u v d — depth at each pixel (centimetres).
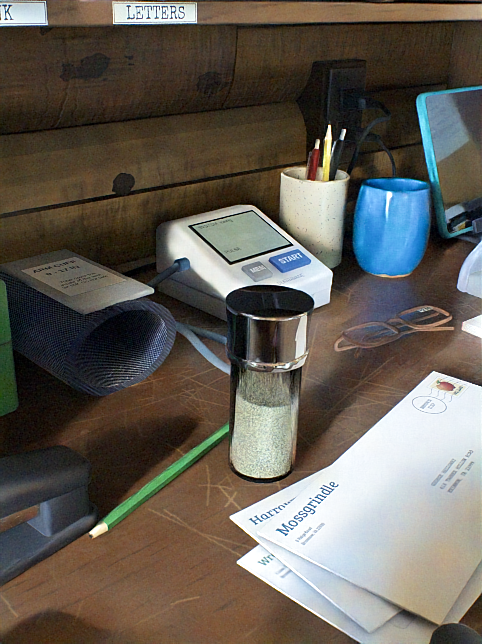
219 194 84.2
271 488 45.2
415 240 76.6
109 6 40.9
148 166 75.8
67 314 52.9
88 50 66.8
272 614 36.1
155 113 76.9
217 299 66.9
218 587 37.6
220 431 49.6
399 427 50.8
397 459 47.4
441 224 86.5
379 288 76.1
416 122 108.3
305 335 42.3
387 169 106.9
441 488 44.7
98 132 72.6
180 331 60.6
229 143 83.3
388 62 99.6
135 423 51.4
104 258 77.6
